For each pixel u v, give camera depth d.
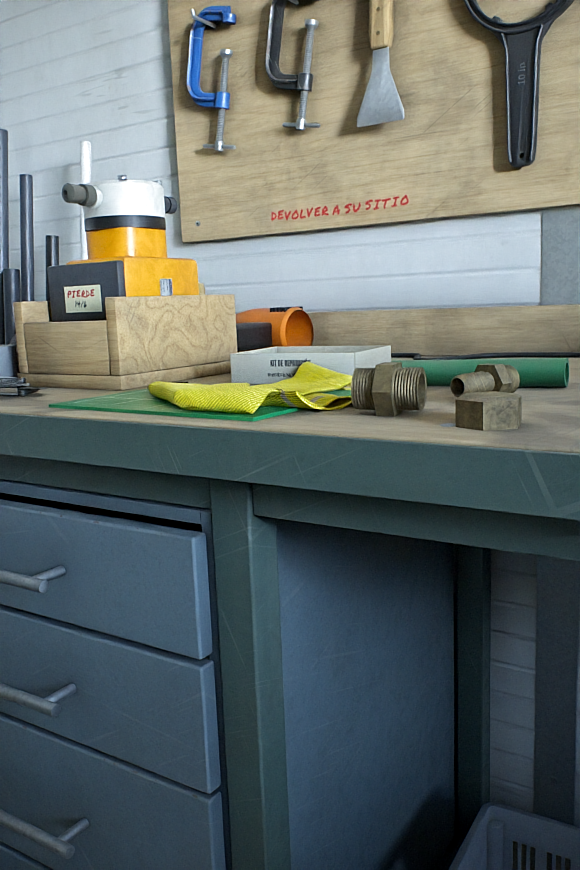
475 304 1.129
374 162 1.154
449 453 0.478
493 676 1.209
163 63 1.363
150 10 1.359
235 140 1.281
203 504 0.645
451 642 1.144
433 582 1.069
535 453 0.449
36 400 0.779
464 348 1.121
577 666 1.132
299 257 1.276
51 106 1.527
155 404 0.684
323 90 1.180
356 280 1.227
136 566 0.671
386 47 1.093
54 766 0.785
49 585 0.741
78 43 1.462
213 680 0.663
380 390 0.572
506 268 1.096
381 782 0.961
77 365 0.871
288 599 0.751
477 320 1.104
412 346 1.165
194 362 0.940
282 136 1.232
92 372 0.860
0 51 1.582
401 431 0.515
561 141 1.009
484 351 1.106
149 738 0.699
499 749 1.224
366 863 0.938
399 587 0.973
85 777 0.759
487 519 0.511
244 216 1.296
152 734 0.695
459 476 0.477
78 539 0.707
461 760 1.184
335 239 1.235
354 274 1.227
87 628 0.739
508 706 1.203
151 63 1.378
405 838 1.038
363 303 1.226
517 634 1.176
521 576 1.158
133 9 1.379
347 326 1.219
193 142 1.328
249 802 0.665
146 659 0.684
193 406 0.618
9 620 0.786
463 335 1.119
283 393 0.615
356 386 0.584
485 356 1.073
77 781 0.768
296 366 0.821
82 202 0.886
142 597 0.673
